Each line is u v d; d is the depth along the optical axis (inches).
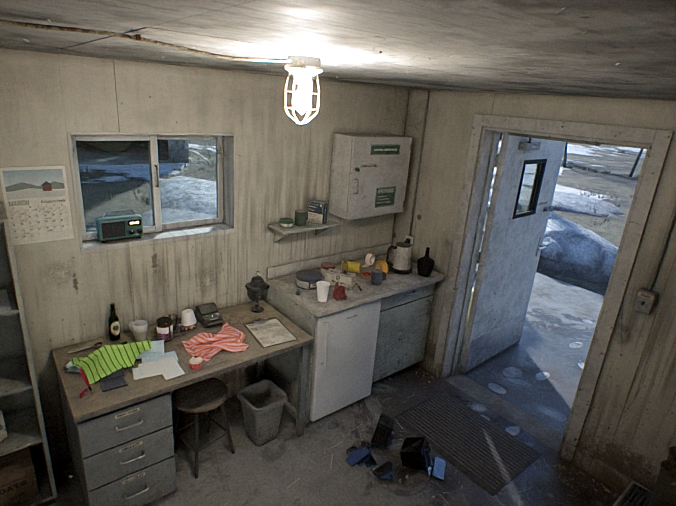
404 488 102.28
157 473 90.64
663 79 47.35
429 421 124.50
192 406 97.21
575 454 112.37
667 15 19.59
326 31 31.98
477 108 119.70
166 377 87.56
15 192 82.05
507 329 160.30
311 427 119.30
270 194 116.85
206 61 73.61
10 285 85.69
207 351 96.59
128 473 86.37
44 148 82.93
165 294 106.77
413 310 136.15
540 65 43.40
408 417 125.51
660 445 96.76
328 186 128.25
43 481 93.54
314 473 104.65
